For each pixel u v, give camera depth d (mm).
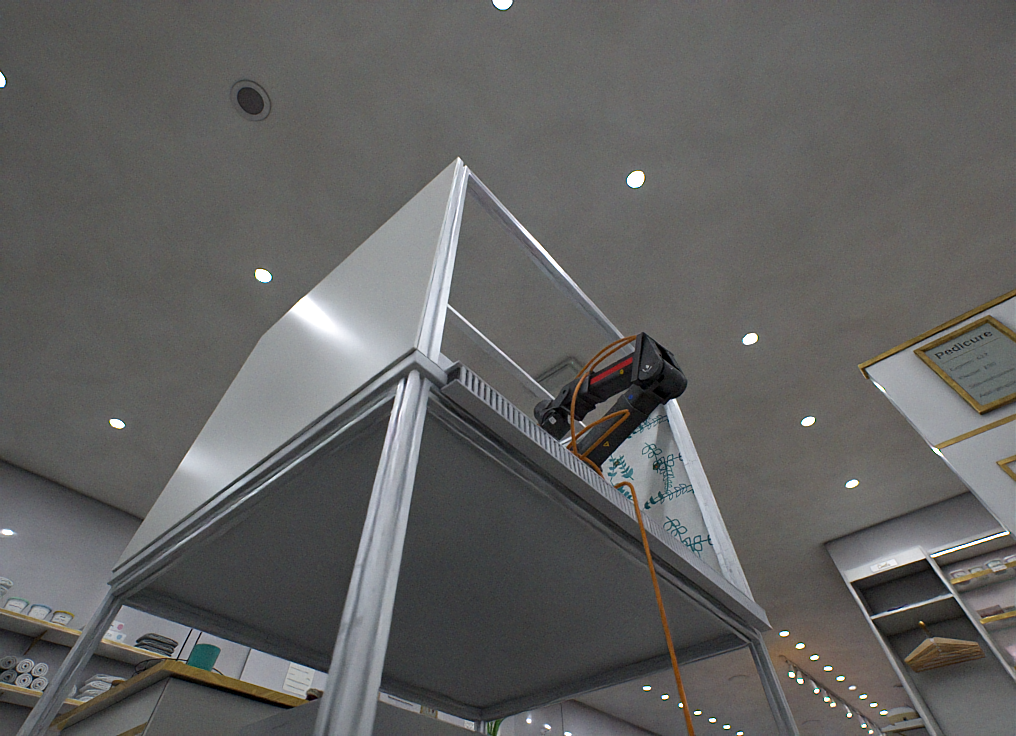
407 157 2194
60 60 1947
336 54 1944
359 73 1986
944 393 1438
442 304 833
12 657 2824
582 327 2774
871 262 2536
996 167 2241
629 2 1848
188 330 2758
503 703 1534
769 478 3634
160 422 3209
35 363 2895
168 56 1941
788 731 1058
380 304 954
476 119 2099
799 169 2239
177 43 1914
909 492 3768
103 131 2109
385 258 1185
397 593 1087
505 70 1985
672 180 2267
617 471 1872
